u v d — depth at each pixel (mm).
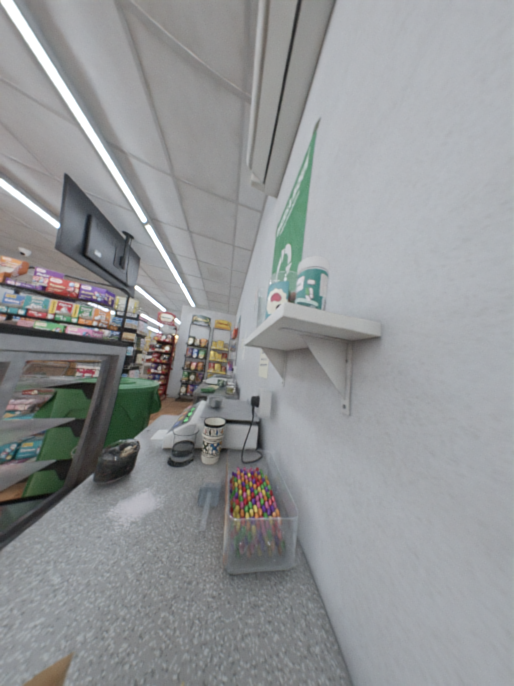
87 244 1921
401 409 204
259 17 705
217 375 2324
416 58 279
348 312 306
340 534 276
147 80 1135
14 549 354
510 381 145
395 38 328
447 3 259
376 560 224
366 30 416
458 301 173
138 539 350
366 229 295
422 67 266
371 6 417
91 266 2007
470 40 223
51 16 1094
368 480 236
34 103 1421
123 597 286
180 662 244
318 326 229
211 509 415
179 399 4846
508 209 162
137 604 280
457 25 240
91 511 402
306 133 691
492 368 152
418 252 211
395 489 205
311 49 670
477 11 226
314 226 494
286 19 647
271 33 678
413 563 191
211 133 1250
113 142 1453
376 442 228
